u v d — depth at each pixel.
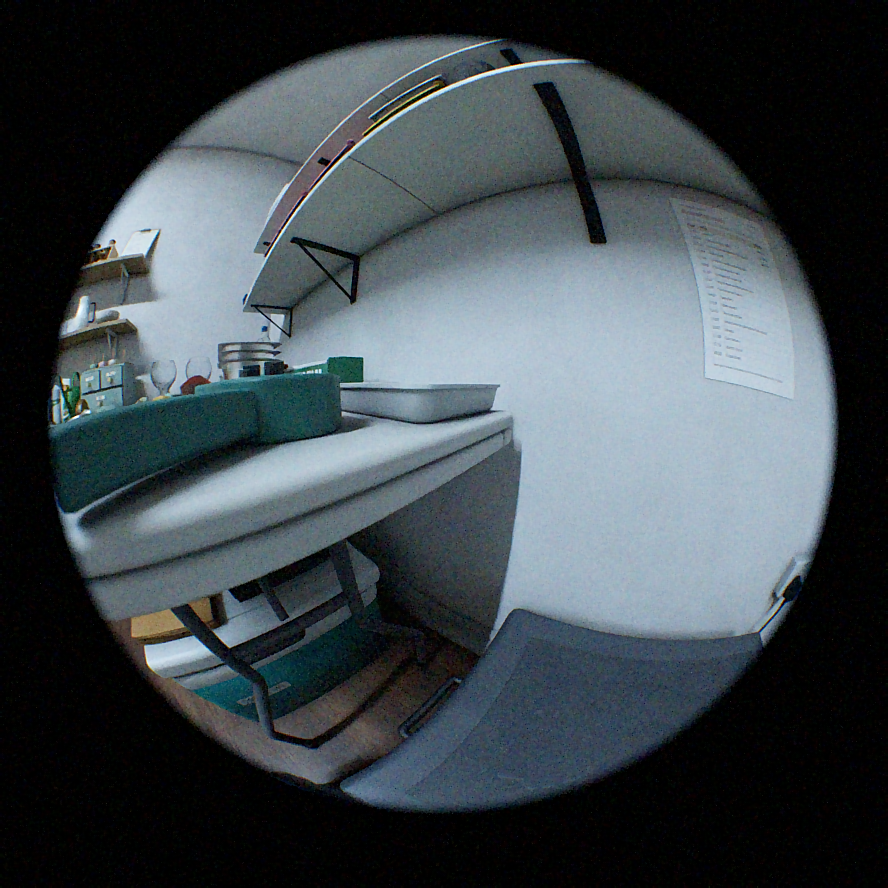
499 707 0.120
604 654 0.158
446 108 0.090
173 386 0.685
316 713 0.188
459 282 0.358
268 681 0.159
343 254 0.475
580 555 0.298
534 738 0.064
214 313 0.812
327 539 0.093
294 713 0.160
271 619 0.219
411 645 0.487
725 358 0.137
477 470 0.396
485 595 0.427
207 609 0.157
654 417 0.220
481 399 0.254
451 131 0.133
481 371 0.364
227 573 0.051
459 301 0.365
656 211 0.136
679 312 0.171
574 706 0.094
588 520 0.289
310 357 0.741
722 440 0.154
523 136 0.126
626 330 0.225
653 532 0.225
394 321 0.462
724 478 0.151
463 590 0.464
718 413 0.157
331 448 0.119
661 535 0.216
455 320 0.376
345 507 0.103
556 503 0.318
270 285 0.565
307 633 0.260
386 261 0.453
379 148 0.159
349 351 0.577
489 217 0.296
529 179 0.218
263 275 0.483
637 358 0.223
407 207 0.320
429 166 0.209
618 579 0.256
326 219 0.318
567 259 0.248
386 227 0.386
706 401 0.168
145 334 0.455
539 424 0.321
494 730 0.087
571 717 0.079
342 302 0.577
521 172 0.205
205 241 0.574
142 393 0.508
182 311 0.631
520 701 0.124
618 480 0.258
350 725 0.182
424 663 0.406
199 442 0.068
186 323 0.676
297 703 0.187
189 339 0.719
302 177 0.341
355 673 0.357
